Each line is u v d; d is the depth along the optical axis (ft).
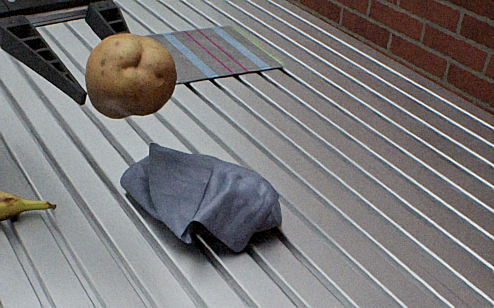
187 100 2.798
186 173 2.049
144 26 3.507
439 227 2.176
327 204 2.262
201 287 1.860
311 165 2.436
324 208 2.217
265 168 2.398
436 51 5.515
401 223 2.176
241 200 1.963
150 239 2.083
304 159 2.468
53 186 2.215
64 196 2.173
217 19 3.618
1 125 2.522
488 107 5.223
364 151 2.594
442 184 2.390
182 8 3.723
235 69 3.073
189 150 2.542
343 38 3.512
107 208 2.135
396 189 2.342
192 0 3.846
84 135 2.503
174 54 3.168
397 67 3.241
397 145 2.606
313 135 2.650
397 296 1.885
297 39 3.455
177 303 1.802
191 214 1.999
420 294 1.898
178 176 2.051
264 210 1.978
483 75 5.176
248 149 2.500
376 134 2.691
